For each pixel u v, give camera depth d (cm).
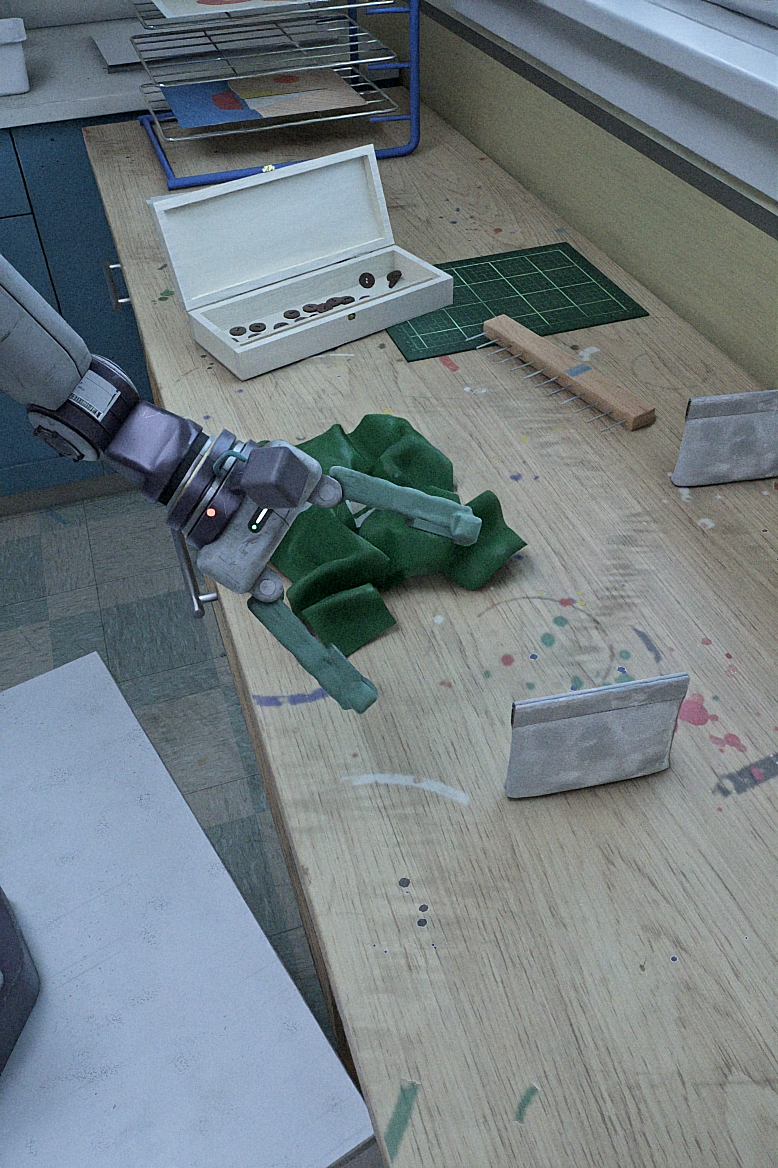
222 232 112.1
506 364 107.2
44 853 82.7
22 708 94.8
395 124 168.8
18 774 88.9
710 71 91.7
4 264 45.5
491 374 105.7
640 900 59.3
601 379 100.6
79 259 191.3
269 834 163.2
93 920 78.0
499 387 103.7
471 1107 50.9
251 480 47.6
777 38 95.3
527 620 77.5
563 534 85.3
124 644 197.4
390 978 56.1
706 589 79.5
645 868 60.9
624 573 81.3
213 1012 72.2
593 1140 49.5
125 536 223.1
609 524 86.1
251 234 114.0
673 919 58.3
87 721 93.4
